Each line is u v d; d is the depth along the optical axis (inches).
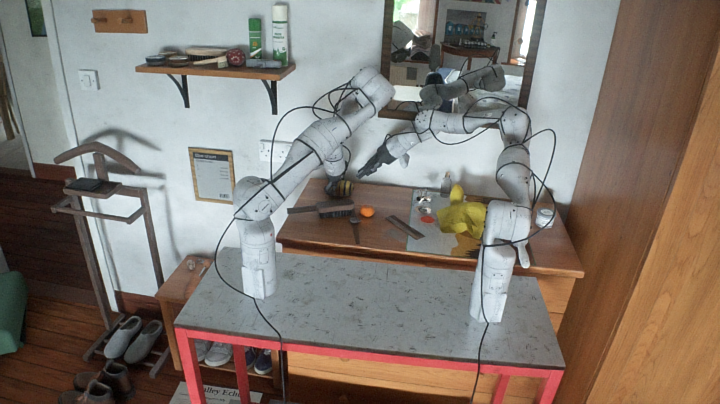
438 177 75.23
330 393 74.36
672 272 47.23
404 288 53.16
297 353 71.19
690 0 41.39
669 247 45.70
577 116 67.56
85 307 100.45
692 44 40.85
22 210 136.13
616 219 55.15
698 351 51.15
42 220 131.70
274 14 64.29
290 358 71.93
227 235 86.47
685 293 47.90
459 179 74.86
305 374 73.12
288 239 60.95
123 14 69.33
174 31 70.27
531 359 44.08
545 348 45.44
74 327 94.59
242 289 51.52
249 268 48.76
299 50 69.09
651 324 50.53
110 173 84.05
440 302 51.23
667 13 45.95
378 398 73.30
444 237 62.80
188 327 46.17
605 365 53.81
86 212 73.82
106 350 85.93
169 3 68.36
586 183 66.81
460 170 74.14
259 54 67.67
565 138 69.32
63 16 71.40
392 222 65.43
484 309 47.76
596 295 58.51
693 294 47.81
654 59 48.52
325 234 62.13
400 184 76.75
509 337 46.71
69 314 97.94
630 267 49.98
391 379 70.90
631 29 55.00
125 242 91.08
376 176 76.71
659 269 47.00
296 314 48.42
